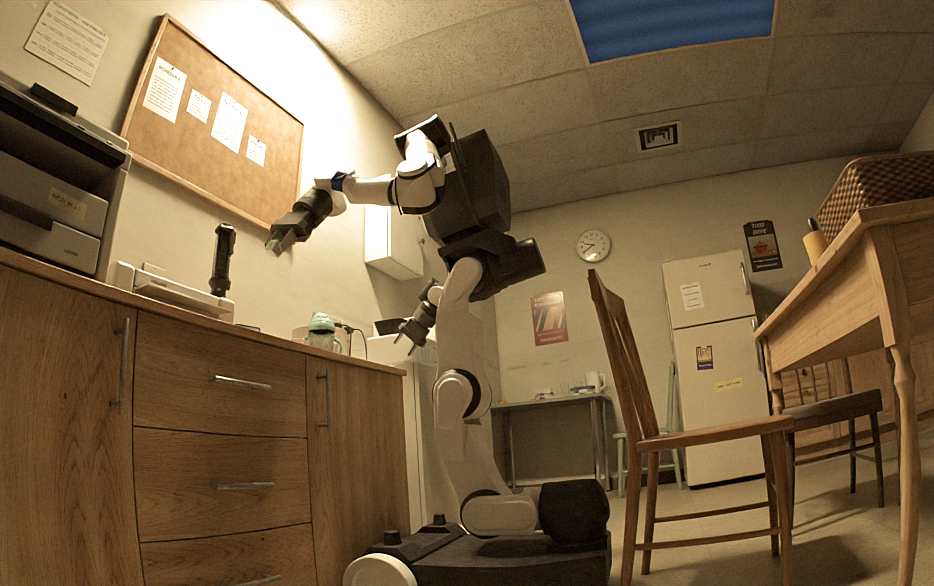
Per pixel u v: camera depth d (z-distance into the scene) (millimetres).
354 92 2648
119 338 757
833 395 2652
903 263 559
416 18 2254
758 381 2832
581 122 3208
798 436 2700
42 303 608
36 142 654
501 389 4194
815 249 930
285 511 1075
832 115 2893
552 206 4424
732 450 2791
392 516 1505
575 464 3800
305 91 2199
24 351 560
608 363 3907
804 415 1443
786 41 2252
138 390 777
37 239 615
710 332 3041
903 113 2676
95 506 622
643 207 4098
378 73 2645
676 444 1068
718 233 3790
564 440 3885
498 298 4407
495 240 1486
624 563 1062
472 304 1602
